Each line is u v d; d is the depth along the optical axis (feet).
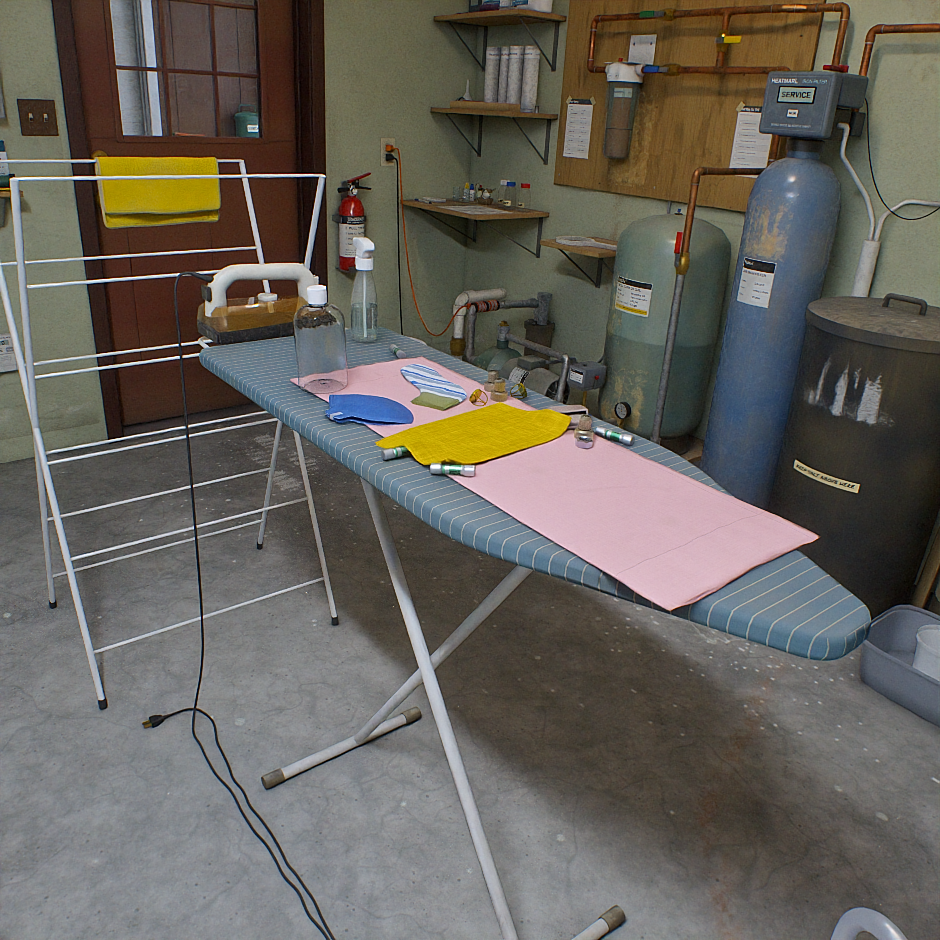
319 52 10.268
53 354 9.648
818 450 7.010
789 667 6.824
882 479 6.753
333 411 3.659
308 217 11.153
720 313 8.880
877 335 6.356
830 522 7.083
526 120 11.208
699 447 9.679
